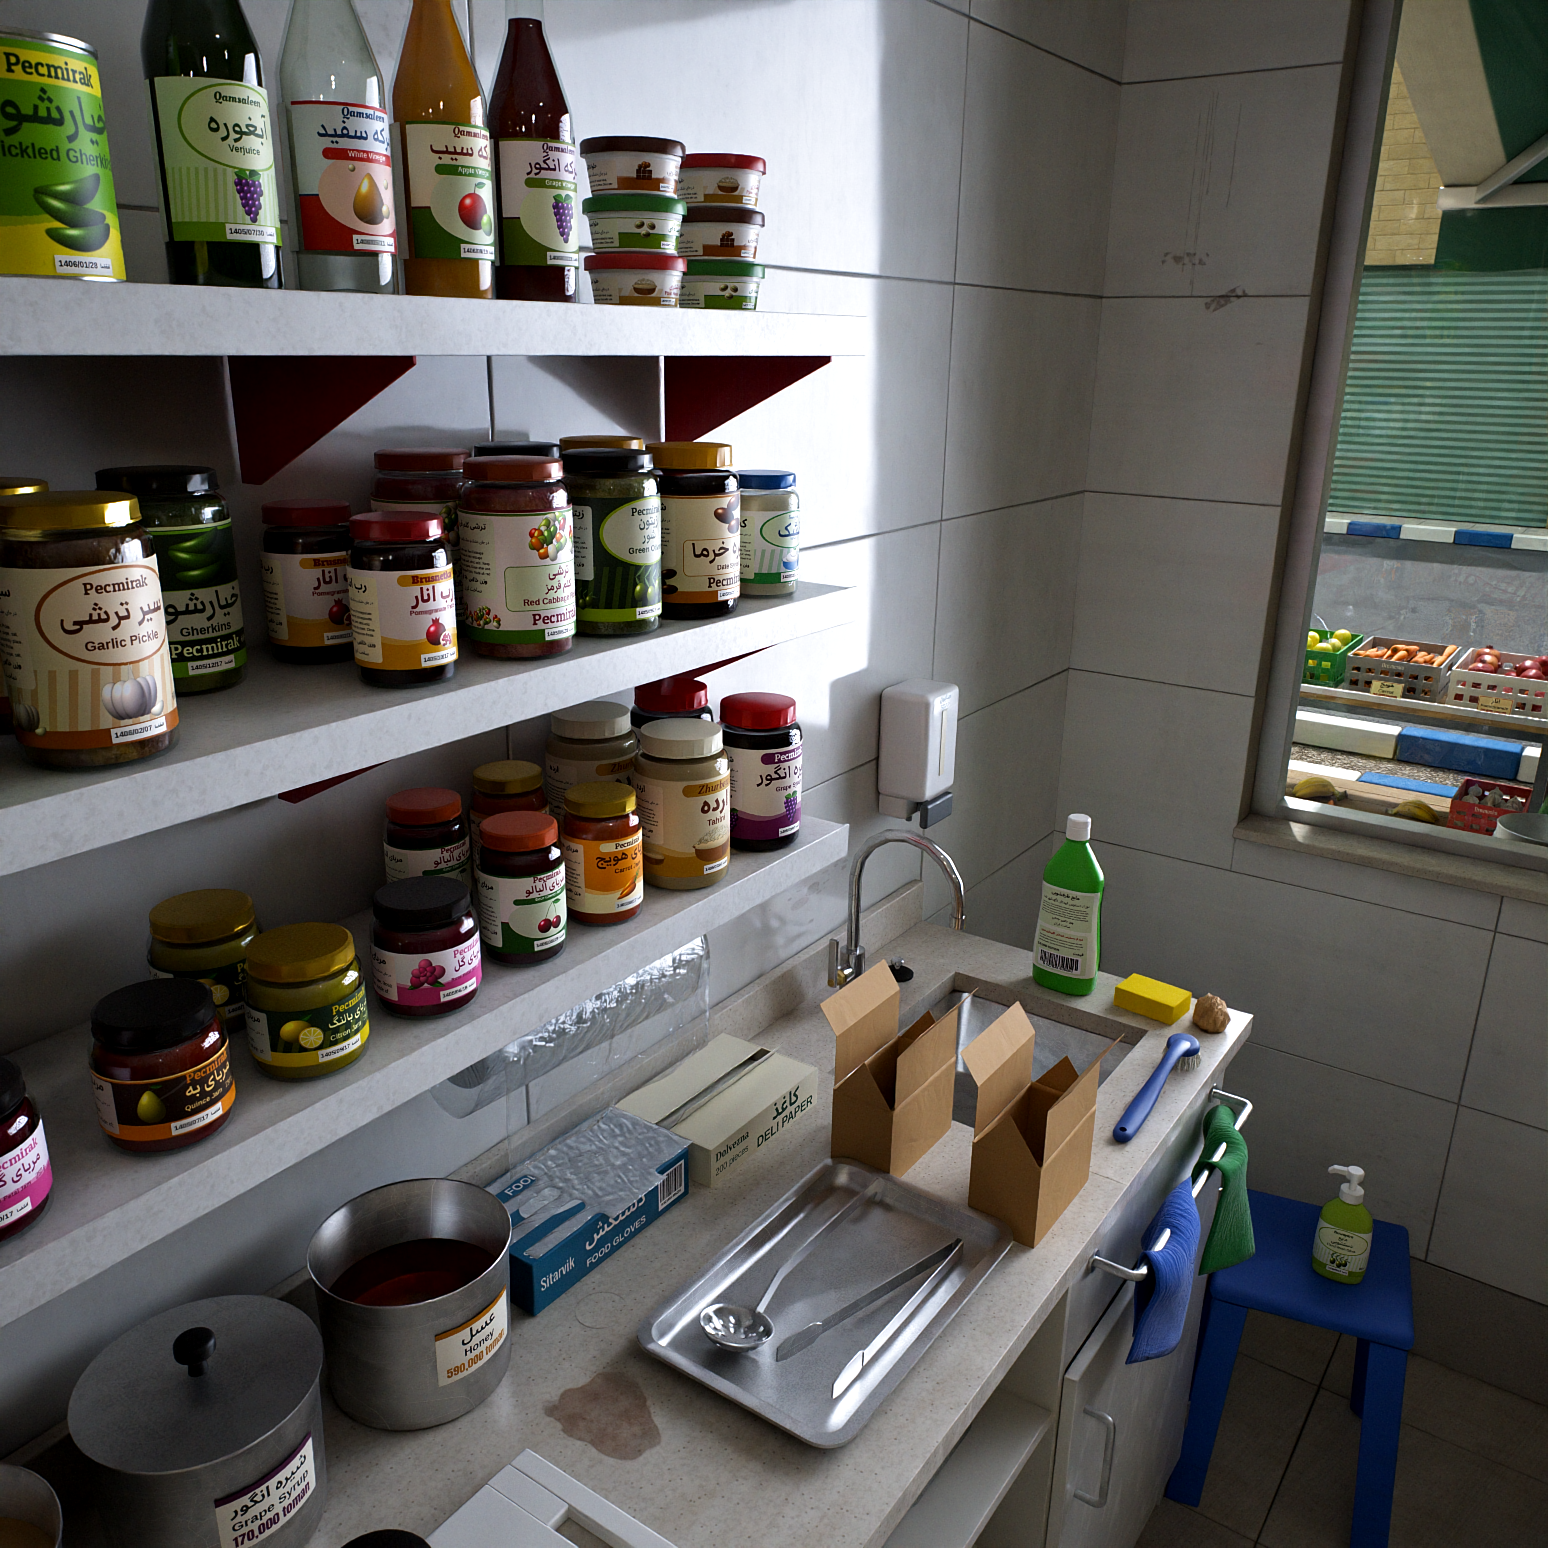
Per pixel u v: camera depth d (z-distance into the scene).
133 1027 0.803
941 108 1.739
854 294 1.658
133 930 1.016
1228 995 2.495
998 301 1.979
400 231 0.926
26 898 0.942
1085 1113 1.422
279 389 0.956
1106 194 2.222
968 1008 1.976
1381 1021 2.340
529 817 1.090
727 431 1.501
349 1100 0.910
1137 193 2.216
